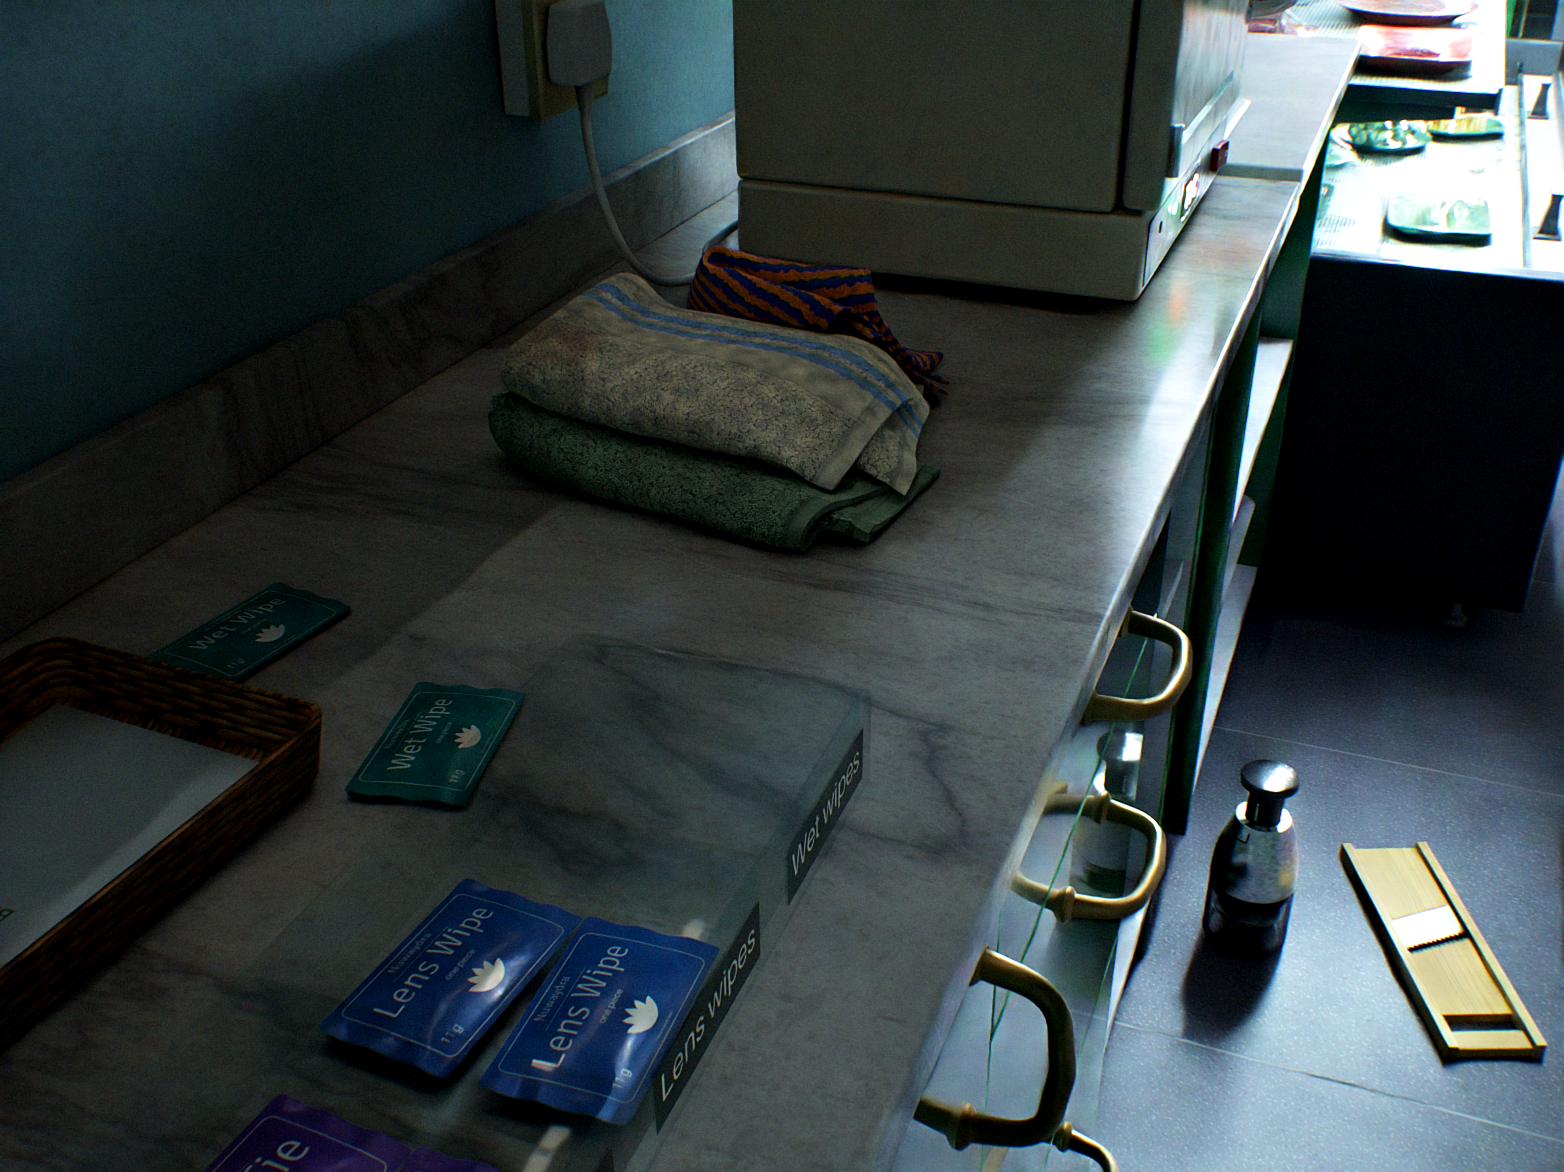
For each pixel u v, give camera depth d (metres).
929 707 0.620
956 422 0.871
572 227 1.060
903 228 1.043
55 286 0.685
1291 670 2.252
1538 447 2.132
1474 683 2.218
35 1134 0.435
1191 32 0.965
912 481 0.790
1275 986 1.692
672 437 0.761
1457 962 1.705
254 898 0.522
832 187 1.053
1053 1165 1.060
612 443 0.778
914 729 0.606
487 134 0.979
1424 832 1.923
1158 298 1.054
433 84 0.917
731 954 0.455
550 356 0.782
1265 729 2.121
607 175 1.116
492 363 0.957
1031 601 0.694
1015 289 1.073
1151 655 1.072
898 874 0.530
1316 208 2.041
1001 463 0.822
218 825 0.524
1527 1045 1.598
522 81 0.967
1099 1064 1.247
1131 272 0.998
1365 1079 1.575
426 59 0.906
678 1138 0.432
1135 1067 1.592
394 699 0.628
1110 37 0.938
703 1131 0.434
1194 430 0.867
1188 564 1.489
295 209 0.823
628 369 0.775
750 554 0.735
